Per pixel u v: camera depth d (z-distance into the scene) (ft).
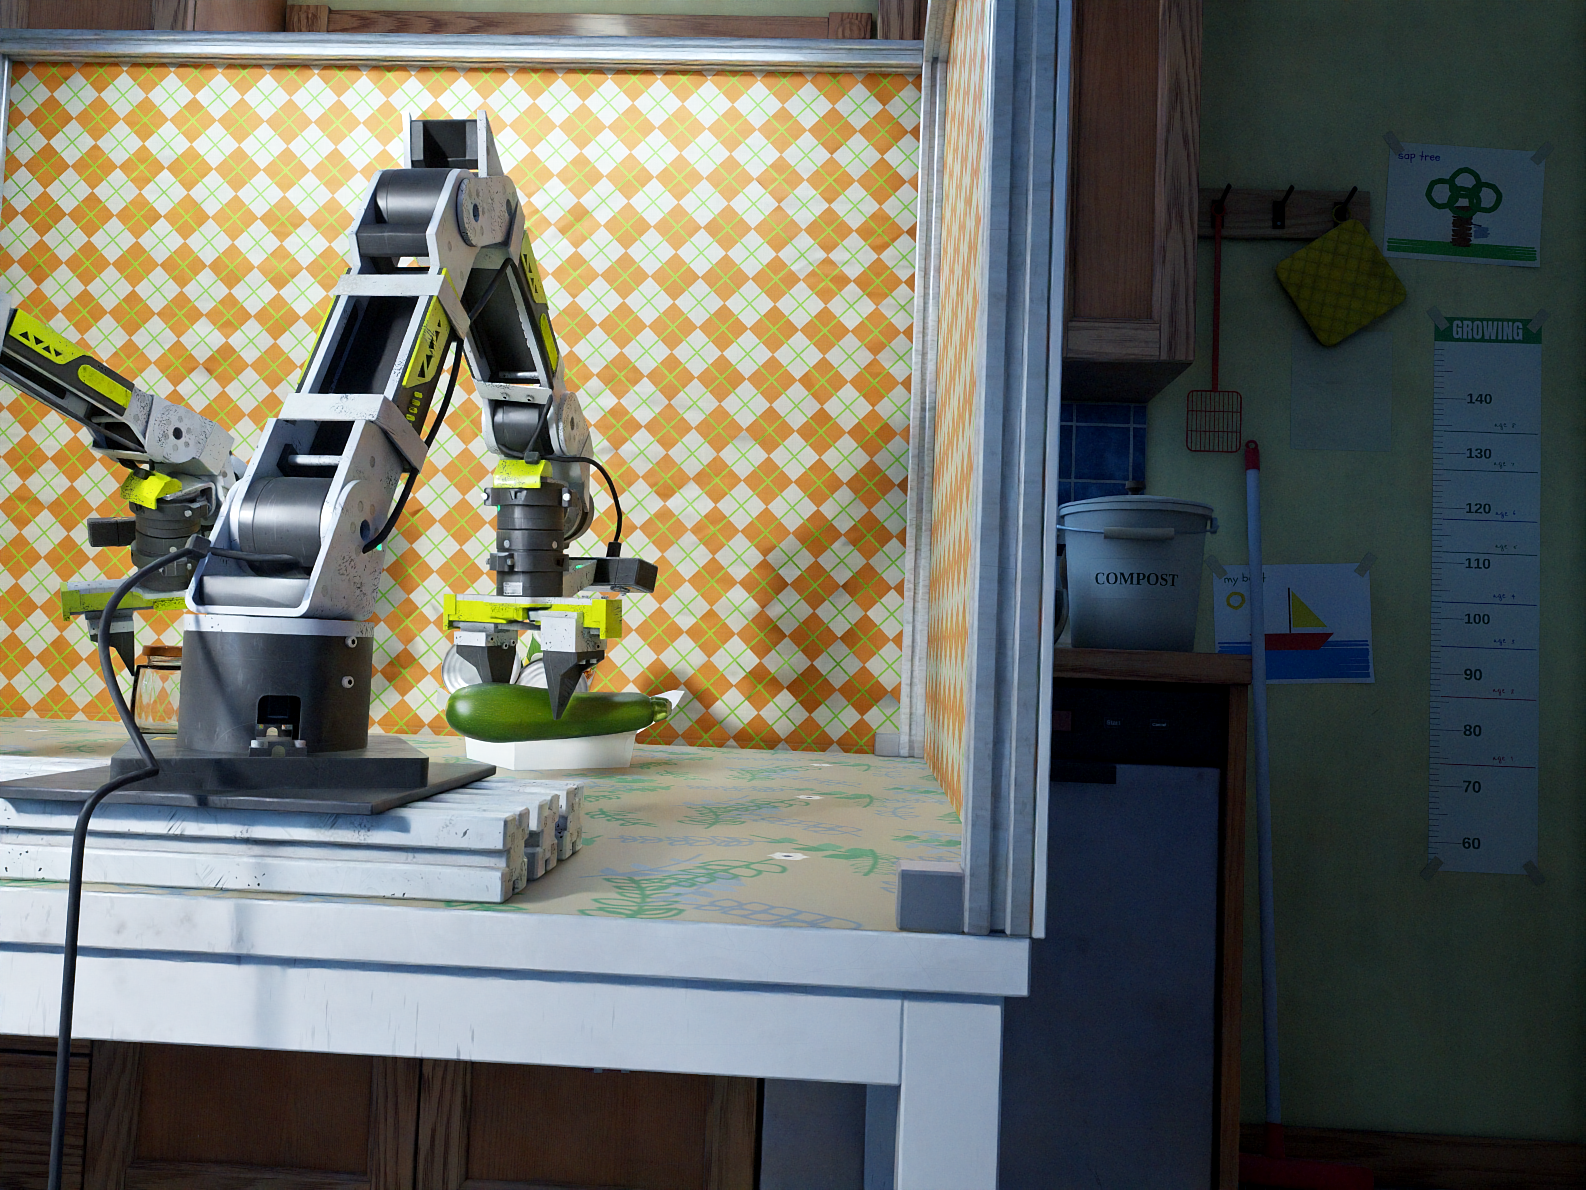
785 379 4.936
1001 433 1.780
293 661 1.988
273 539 2.109
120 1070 5.304
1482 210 7.197
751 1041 1.783
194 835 1.850
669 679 4.894
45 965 1.842
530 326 3.048
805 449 4.916
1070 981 5.167
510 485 3.263
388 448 2.300
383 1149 5.235
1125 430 7.197
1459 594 7.083
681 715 4.883
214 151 5.110
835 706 4.854
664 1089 5.226
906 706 4.744
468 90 5.069
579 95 5.043
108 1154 5.287
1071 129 6.271
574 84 5.047
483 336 3.189
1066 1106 5.140
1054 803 5.210
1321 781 7.063
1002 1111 5.151
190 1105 5.313
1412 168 7.228
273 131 5.102
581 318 4.992
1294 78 7.291
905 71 4.956
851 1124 5.175
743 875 2.137
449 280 2.515
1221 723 5.178
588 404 4.971
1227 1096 5.091
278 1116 5.294
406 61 5.051
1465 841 7.007
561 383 3.251
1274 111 7.285
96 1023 1.833
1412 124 7.244
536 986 1.803
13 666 5.033
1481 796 7.016
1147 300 6.237
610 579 3.516
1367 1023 6.979
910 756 4.757
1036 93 1.804
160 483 3.681
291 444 2.255
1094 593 5.436
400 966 1.815
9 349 3.193
